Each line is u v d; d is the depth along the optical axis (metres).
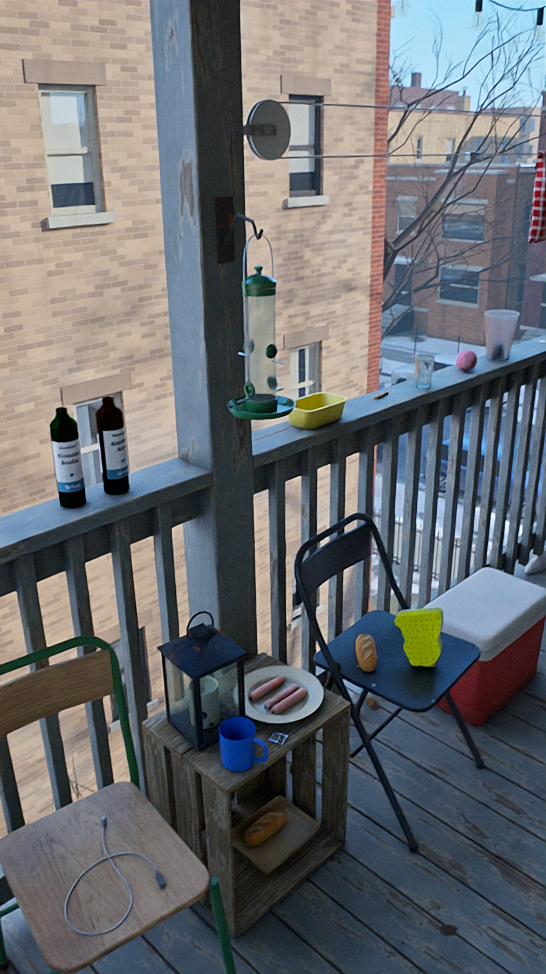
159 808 1.992
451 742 2.544
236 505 2.005
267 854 2.122
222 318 1.800
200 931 1.929
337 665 2.161
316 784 2.386
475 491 2.953
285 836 2.179
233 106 1.656
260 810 2.239
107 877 1.551
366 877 2.069
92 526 1.702
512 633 2.567
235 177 1.714
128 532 1.818
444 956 1.852
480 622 2.548
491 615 2.585
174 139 1.662
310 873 2.076
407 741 2.553
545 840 2.166
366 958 1.853
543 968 1.814
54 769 1.855
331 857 2.133
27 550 1.602
